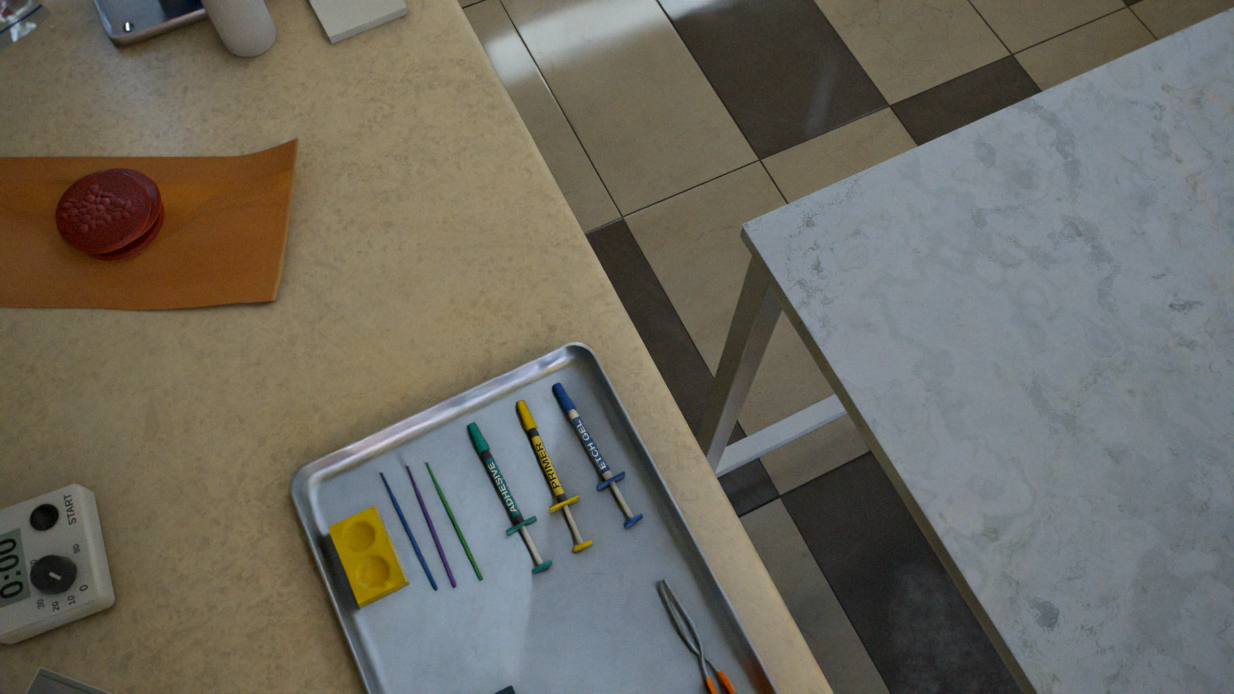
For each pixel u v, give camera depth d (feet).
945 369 2.401
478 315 2.501
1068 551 2.226
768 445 4.717
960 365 2.406
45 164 2.653
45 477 2.316
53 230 2.579
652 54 6.537
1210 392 2.387
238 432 2.367
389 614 2.192
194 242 2.543
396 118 2.740
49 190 2.626
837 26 6.654
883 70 6.510
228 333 2.471
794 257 2.520
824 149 6.251
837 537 5.255
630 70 6.481
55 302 2.494
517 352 2.462
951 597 5.137
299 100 2.760
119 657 2.156
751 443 4.720
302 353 2.452
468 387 2.422
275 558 2.248
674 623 2.193
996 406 2.365
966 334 2.440
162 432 2.364
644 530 2.276
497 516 2.284
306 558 2.249
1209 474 2.304
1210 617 2.172
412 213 2.618
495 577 2.228
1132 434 2.341
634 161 6.194
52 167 2.649
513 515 2.255
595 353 2.464
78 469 2.325
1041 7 6.746
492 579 2.226
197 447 2.350
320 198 2.633
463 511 2.288
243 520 2.282
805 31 6.632
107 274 2.530
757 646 2.185
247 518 2.284
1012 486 2.285
